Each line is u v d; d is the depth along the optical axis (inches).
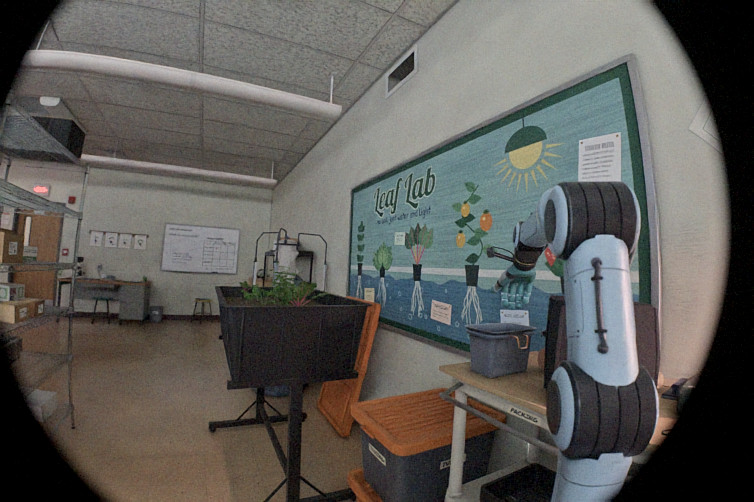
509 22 60.53
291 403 58.11
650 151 36.83
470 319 63.88
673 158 34.73
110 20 80.98
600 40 43.64
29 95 116.93
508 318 55.61
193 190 263.77
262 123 153.68
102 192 234.36
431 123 82.59
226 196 274.56
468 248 66.26
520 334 37.13
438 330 72.28
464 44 72.81
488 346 35.85
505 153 59.53
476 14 69.43
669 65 34.42
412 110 91.36
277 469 70.99
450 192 72.85
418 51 90.84
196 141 178.87
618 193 14.96
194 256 259.08
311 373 59.83
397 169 94.96
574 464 12.74
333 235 140.51
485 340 36.25
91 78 110.61
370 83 116.35
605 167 42.48
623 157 40.25
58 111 128.24
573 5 47.59
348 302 73.66
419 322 78.89
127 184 242.68
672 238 34.50
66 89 116.96
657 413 11.44
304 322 58.94
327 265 144.03
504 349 36.33
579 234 15.27
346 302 74.44
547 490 35.22
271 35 91.65
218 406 102.71
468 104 70.51
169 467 66.29
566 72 49.15
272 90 98.06
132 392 104.93
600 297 13.91
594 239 14.88
